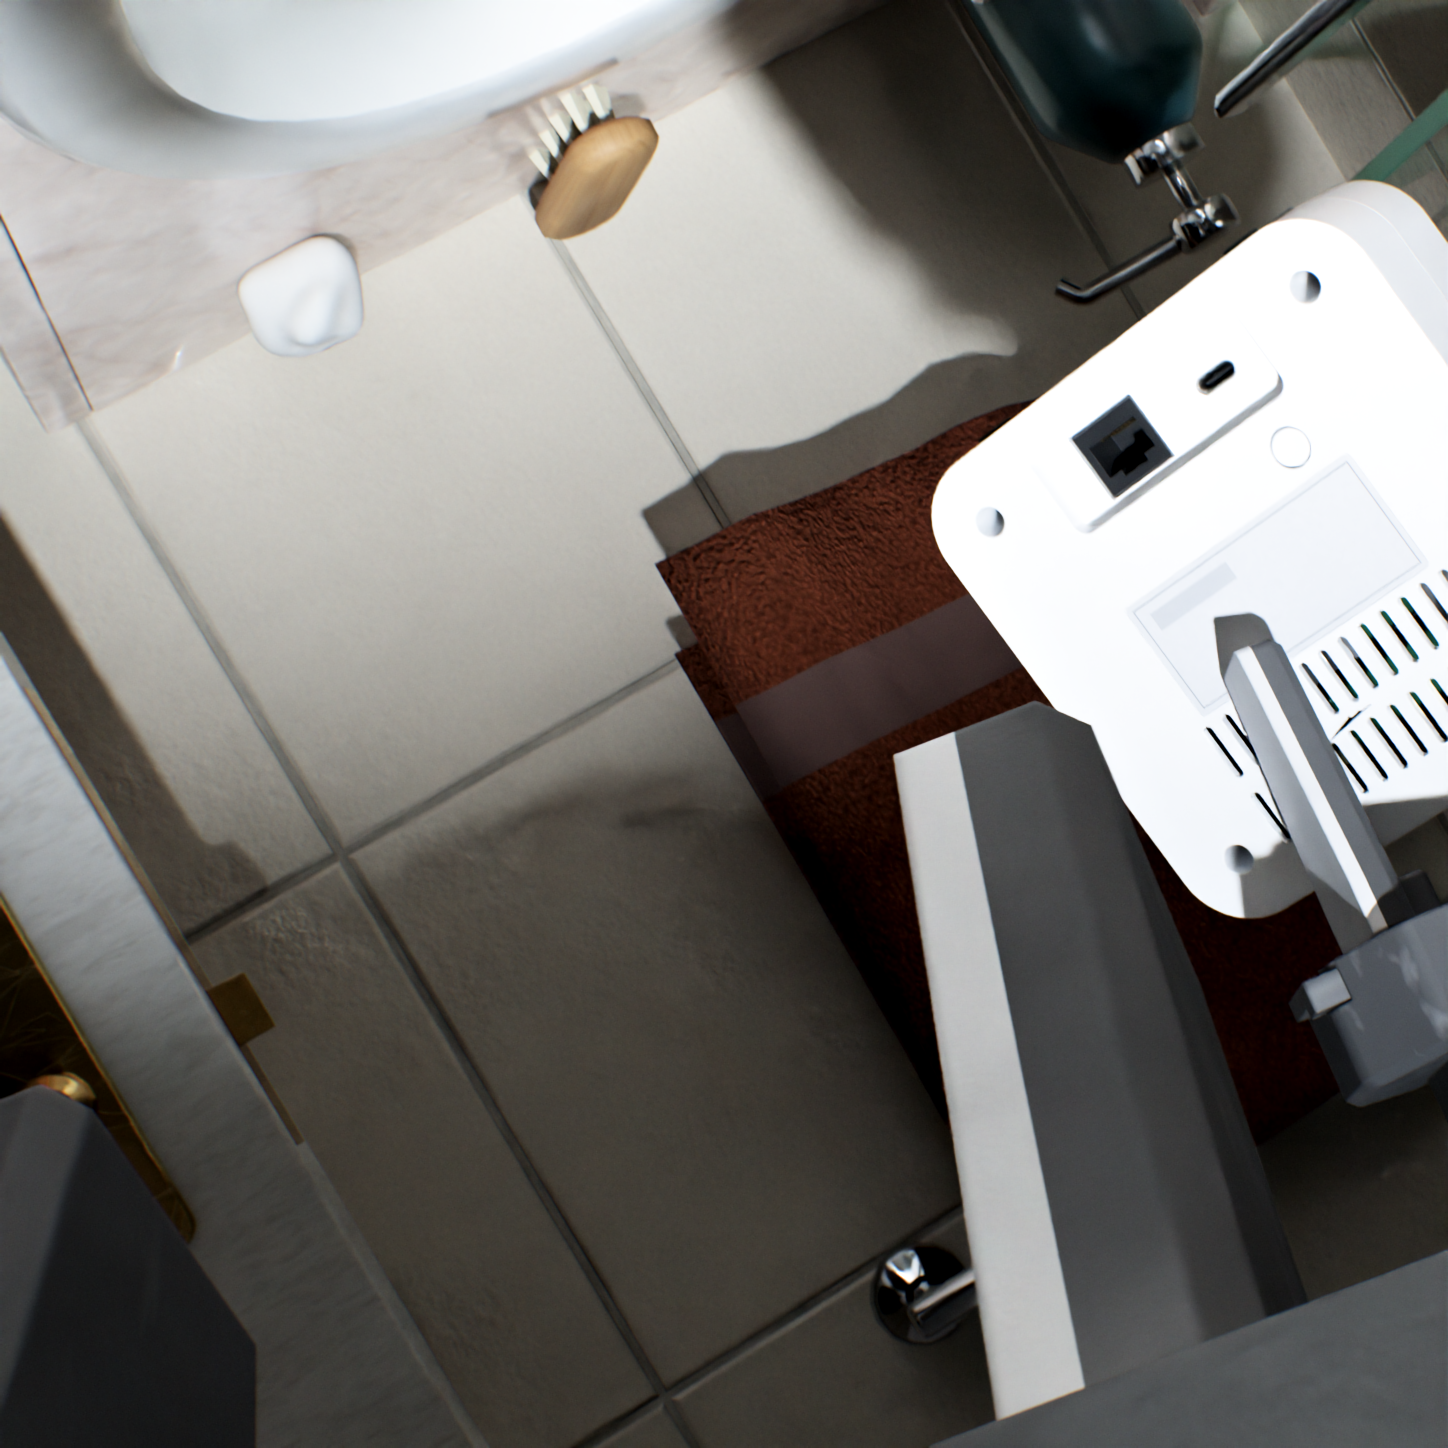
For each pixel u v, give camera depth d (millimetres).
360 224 1193
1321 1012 565
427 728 1251
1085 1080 115
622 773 1265
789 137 1314
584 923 1255
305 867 1234
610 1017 1252
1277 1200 1301
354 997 1232
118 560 1234
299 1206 1046
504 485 1270
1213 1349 83
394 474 1261
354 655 1249
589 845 1259
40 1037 1034
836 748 1190
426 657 1255
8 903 1041
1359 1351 81
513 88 1050
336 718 1244
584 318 1286
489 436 1271
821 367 1304
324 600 1249
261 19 968
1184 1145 111
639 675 1272
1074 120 1227
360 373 1263
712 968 1263
